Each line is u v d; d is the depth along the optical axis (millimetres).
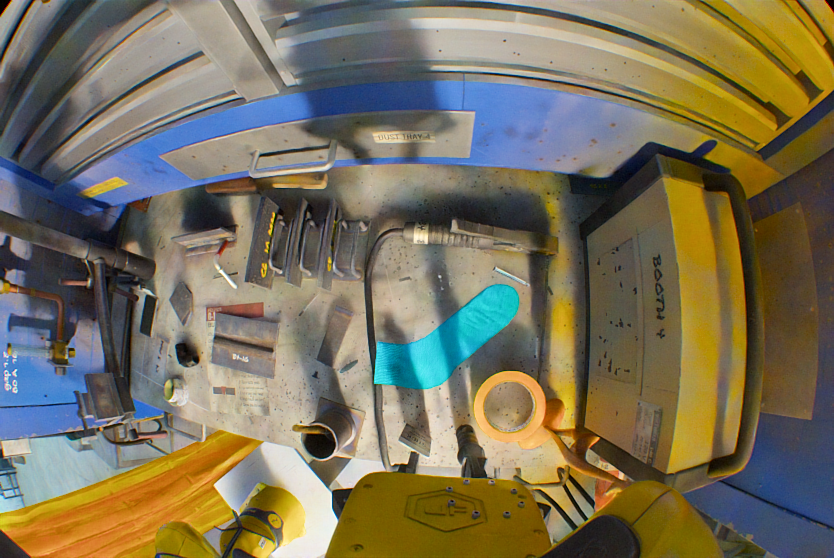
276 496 629
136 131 268
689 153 255
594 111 242
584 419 432
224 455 1399
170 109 247
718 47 113
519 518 116
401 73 245
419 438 442
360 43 207
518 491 144
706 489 324
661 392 252
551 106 250
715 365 221
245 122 283
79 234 447
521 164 366
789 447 170
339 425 436
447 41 203
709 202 243
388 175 542
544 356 479
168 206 586
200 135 291
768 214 253
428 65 234
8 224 153
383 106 275
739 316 224
